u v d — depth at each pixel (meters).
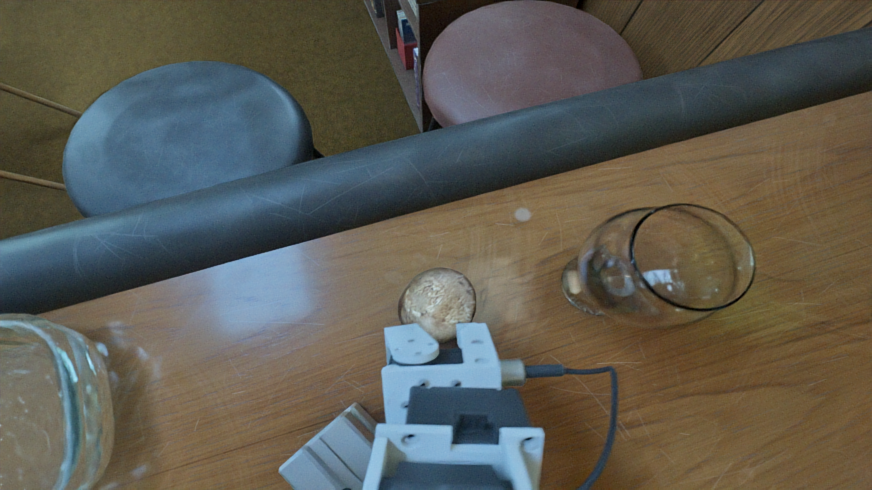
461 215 0.268
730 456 0.227
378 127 1.417
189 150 0.552
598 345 0.245
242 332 0.241
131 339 0.238
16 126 1.384
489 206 0.271
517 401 0.119
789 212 0.275
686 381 0.239
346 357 0.239
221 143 0.557
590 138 0.270
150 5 1.565
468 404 0.117
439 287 0.219
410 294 0.226
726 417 0.234
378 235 0.263
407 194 0.257
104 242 0.234
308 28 1.547
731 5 0.565
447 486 0.081
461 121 0.594
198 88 0.585
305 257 0.257
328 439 0.189
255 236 0.247
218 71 0.604
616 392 0.138
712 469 0.225
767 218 0.274
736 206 0.276
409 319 0.222
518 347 0.243
